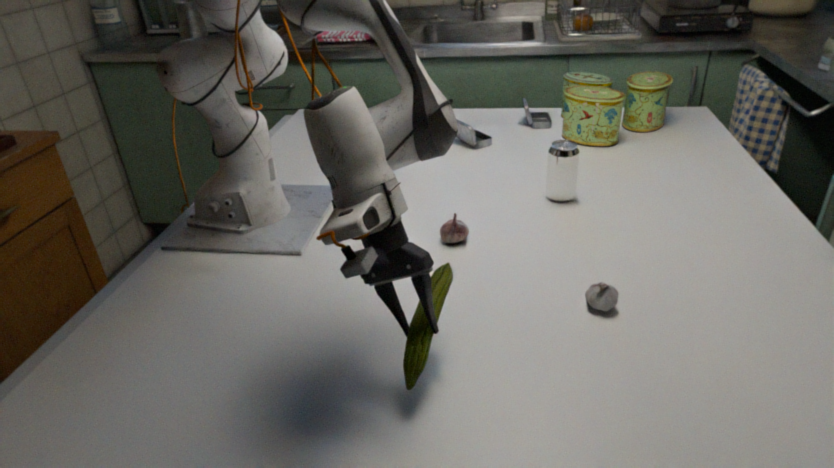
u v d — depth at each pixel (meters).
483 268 1.065
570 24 2.216
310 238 1.188
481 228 1.194
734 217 1.176
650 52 1.935
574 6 2.347
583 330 0.900
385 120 0.774
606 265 1.052
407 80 0.770
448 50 2.015
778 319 0.899
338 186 0.725
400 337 0.910
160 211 2.591
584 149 1.526
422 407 0.782
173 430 0.773
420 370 0.762
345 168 0.711
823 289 0.958
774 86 1.590
